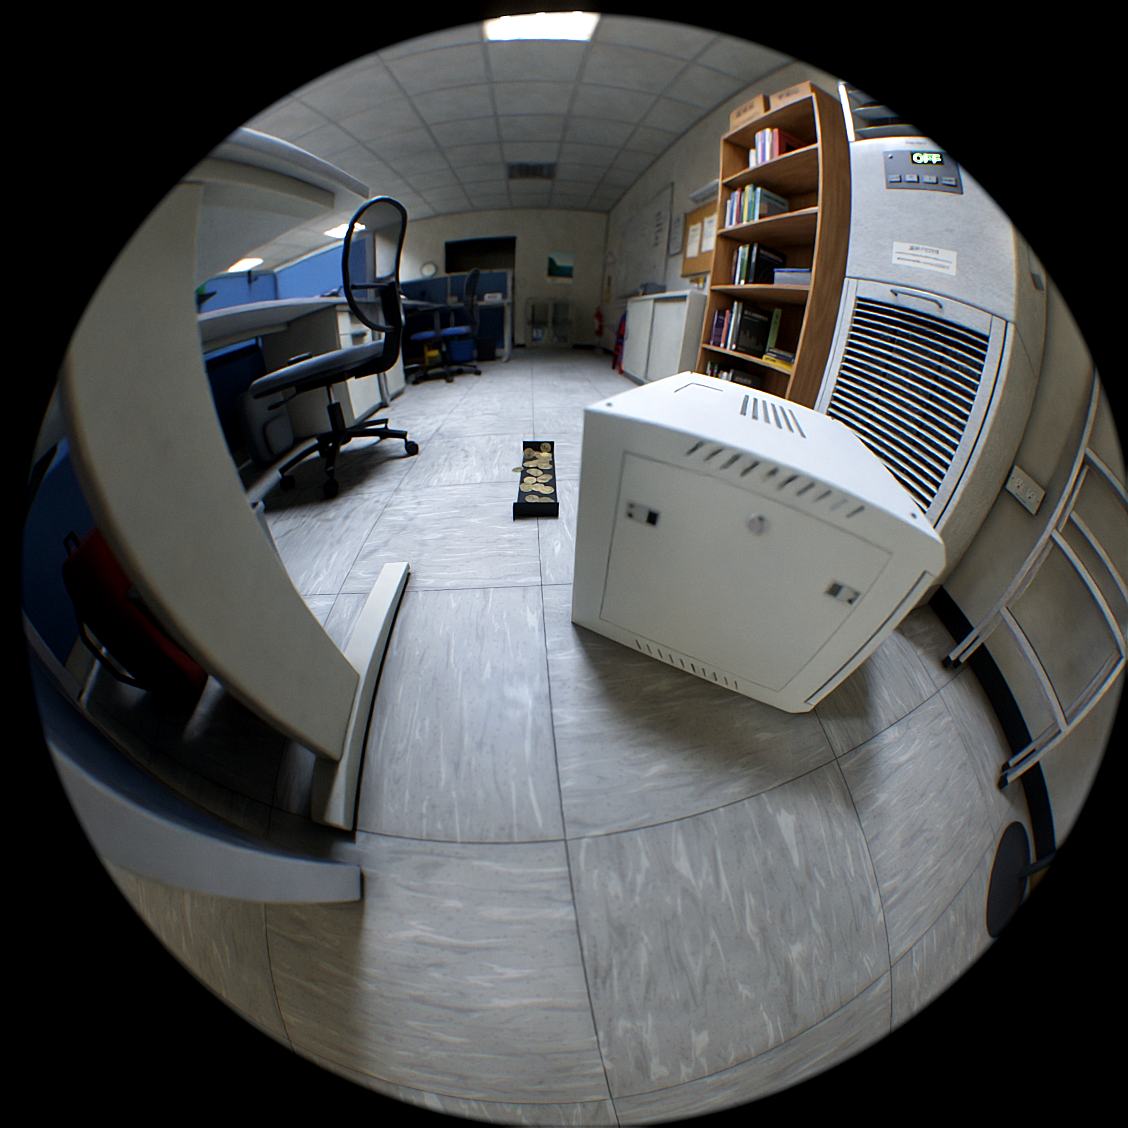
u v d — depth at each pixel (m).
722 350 1.265
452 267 5.087
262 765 0.302
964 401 0.306
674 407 0.372
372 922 0.191
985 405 0.231
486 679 0.485
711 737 0.426
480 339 3.098
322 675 0.315
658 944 0.210
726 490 0.312
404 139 0.777
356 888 0.208
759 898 0.238
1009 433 0.234
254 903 0.130
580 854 0.305
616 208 2.882
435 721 0.424
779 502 0.289
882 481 0.294
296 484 0.971
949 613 0.567
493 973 0.172
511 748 0.407
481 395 1.860
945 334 0.263
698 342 1.499
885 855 0.226
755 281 0.930
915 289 0.276
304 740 0.257
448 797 0.345
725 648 0.441
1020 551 0.303
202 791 0.216
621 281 3.291
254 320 0.595
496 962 0.185
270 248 1.694
